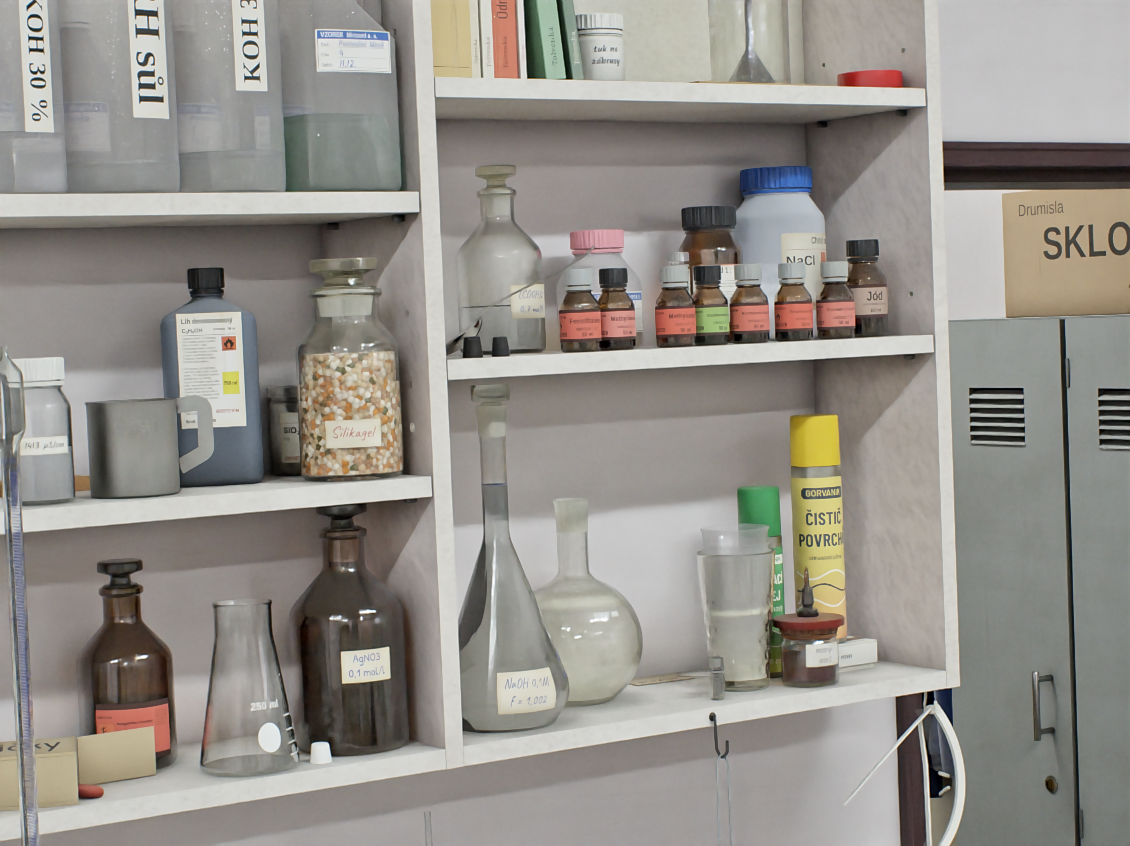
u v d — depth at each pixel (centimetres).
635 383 236.2
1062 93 267.9
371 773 198.0
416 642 205.3
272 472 214.2
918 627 236.6
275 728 194.1
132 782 192.7
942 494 232.6
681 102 215.1
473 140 225.2
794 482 235.6
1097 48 270.8
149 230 207.2
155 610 208.2
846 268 228.1
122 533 206.4
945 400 232.5
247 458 199.6
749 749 245.1
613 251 223.8
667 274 217.0
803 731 249.0
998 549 396.8
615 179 234.3
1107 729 377.3
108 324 205.3
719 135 241.3
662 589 238.5
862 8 238.0
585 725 210.7
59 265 202.7
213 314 198.4
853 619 245.5
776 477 246.3
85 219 188.6
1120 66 272.9
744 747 244.7
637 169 235.7
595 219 233.1
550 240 230.2
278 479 204.8
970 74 260.1
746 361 219.0
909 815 255.8
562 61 208.2
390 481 198.5
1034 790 392.9
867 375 241.0
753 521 232.4
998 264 454.4
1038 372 385.8
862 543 243.4
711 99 216.1
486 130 226.0
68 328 203.2
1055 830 389.1
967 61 259.8
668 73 237.2
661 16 236.5
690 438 240.1
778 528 233.3
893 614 239.8
